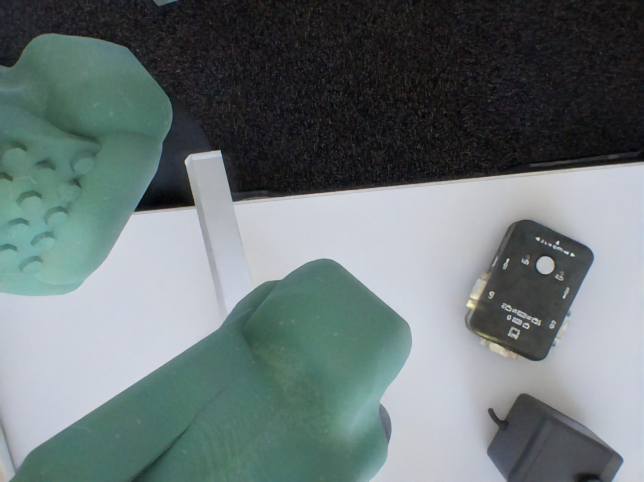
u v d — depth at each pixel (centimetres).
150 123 7.4
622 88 116.8
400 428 48.0
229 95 122.5
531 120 118.1
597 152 117.1
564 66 117.7
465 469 47.6
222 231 21.7
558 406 47.1
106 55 7.3
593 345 46.9
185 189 50.5
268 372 5.6
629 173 46.8
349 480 5.4
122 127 7.2
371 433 6.1
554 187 47.2
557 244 44.6
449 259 47.8
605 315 46.9
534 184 47.4
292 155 121.5
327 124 121.0
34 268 7.8
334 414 5.7
